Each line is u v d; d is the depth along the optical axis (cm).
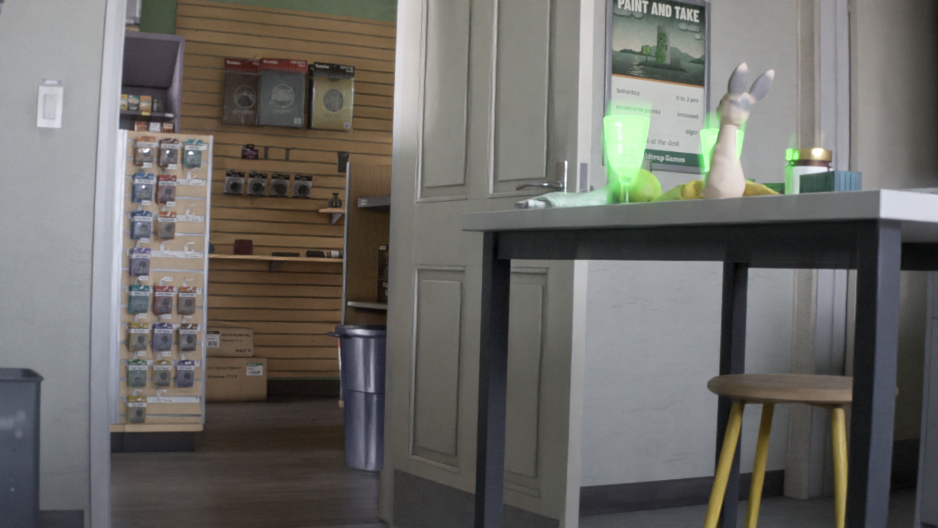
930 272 323.7
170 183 504.7
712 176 159.5
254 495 425.8
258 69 741.6
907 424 463.6
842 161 449.6
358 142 785.7
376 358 481.2
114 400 499.1
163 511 387.9
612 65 414.4
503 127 330.3
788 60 452.8
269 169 758.2
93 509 333.8
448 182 354.0
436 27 362.9
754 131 444.8
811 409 445.7
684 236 158.7
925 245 185.4
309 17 770.6
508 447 323.4
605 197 190.1
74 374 333.0
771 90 448.7
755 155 445.0
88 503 334.5
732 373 226.6
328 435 591.7
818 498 445.6
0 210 323.0
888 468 127.9
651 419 423.8
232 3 747.6
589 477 412.2
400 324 374.6
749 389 188.4
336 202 761.5
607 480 415.6
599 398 413.7
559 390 303.9
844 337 453.0
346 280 635.6
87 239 334.7
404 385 371.3
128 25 687.2
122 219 500.9
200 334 517.2
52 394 330.0
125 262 501.9
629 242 169.7
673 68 426.4
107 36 335.1
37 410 299.9
